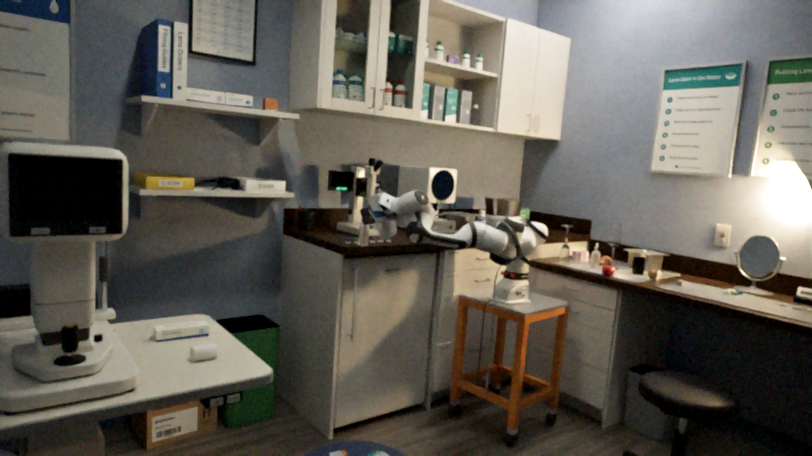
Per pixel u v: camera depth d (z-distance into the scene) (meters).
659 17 3.060
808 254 2.530
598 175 3.386
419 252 2.661
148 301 2.430
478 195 3.635
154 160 2.359
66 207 1.095
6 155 1.039
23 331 1.381
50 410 1.075
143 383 1.225
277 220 2.759
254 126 2.612
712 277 2.848
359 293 2.439
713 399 1.969
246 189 2.378
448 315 2.776
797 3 2.542
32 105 2.053
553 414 2.735
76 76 2.137
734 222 2.777
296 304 2.678
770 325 2.118
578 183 3.501
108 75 2.204
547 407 2.740
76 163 1.094
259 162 2.655
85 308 1.198
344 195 2.984
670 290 2.480
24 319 1.407
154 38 2.078
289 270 2.732
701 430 2.811
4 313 1.606
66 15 2.077
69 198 1.096
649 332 2.900
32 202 1.059
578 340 2.835
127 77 2.247
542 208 3.732
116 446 2.269
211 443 2.345
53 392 1.075
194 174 2.472
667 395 1.988
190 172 2.460
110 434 2.357
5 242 2.075
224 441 2.369
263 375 1.318
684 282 2.694
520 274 2.599
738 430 2.780
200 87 2.432
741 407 2.770
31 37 2.021
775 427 2.652
